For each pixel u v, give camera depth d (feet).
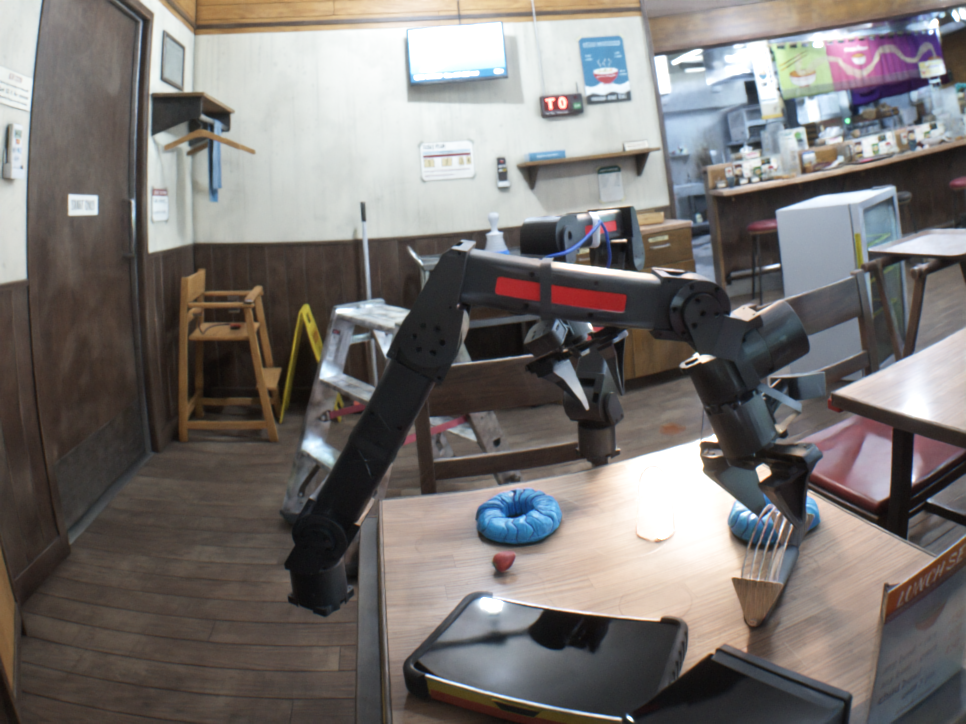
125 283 7.006
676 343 8.618
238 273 9.614
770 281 13.292
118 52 7.680
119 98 7.604
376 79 11.078
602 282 1.618
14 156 4.462
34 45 5.127
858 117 22.633
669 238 9.208
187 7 10.525
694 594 1.263
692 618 1.143
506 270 1.673
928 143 12.677
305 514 1.489
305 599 1.369
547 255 2.572
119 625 2.758
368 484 1.510
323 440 5.447
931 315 7.909
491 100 11.197
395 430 1.560
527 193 10.690
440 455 6.227
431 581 1.557
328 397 5.676
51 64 5.764
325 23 11.278
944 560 0.646
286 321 9.441
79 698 1.830
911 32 19.845
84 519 4.319
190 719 1.909
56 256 5.350
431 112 10.994
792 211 7.993
